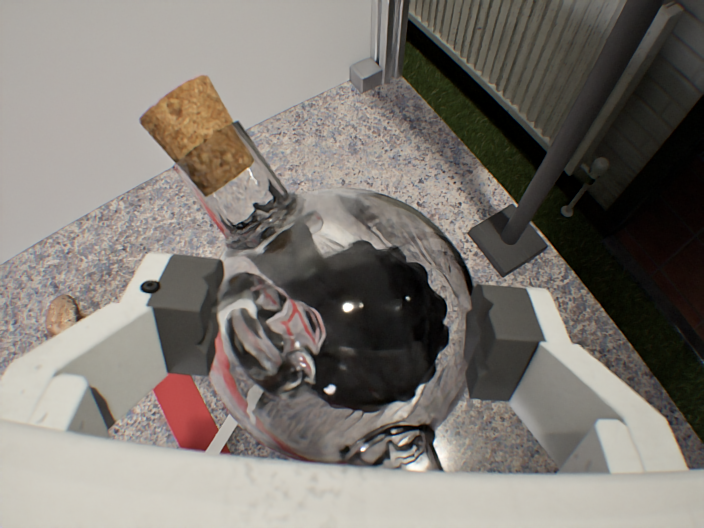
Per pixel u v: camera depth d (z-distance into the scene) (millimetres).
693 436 411
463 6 1287
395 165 536
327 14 480
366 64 563
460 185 524
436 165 535
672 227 1407
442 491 50
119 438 424
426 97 1635
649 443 65
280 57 496
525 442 417
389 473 52
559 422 81
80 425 62
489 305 90
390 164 536
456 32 1398
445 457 414
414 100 573
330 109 570
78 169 462
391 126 558
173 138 95
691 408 1191
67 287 485
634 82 966
